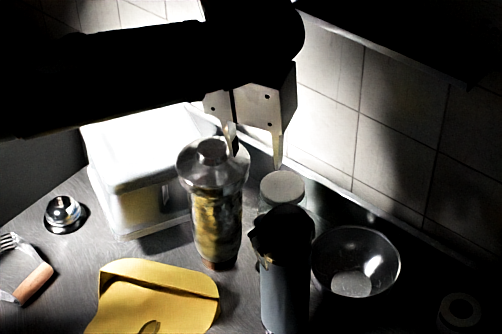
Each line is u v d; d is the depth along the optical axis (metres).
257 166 1.504
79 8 1.686
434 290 1.324
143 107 0.757
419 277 1.346
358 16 1.129
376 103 1.229
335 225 1.438
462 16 1.015
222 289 1.339
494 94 1.059
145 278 1.310
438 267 1.302
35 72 0.710
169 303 1.317
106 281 1.353
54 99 0.715
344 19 1.124
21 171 1.929
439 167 1.212
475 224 1.227
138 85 0.733
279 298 1.173
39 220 1.468
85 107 0.729
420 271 1.341
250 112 1.020
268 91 0.972
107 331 1.276
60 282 1.357
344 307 1.266
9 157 1.874
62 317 1.301
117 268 1.328
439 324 1.250
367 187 1.361
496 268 1.249
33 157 1.942
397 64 1.152
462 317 1.277
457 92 1.102
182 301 1.319
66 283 1.355
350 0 1.129
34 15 1.848
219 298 1.325
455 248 1.291
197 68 0.747
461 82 0.998
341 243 1.363
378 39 1.084
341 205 1.391
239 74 0.768
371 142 1.289
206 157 1.182
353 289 1.329
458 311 1.273
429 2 1.040
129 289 1.340
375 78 1.200
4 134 0.727
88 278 1.362
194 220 1.275
